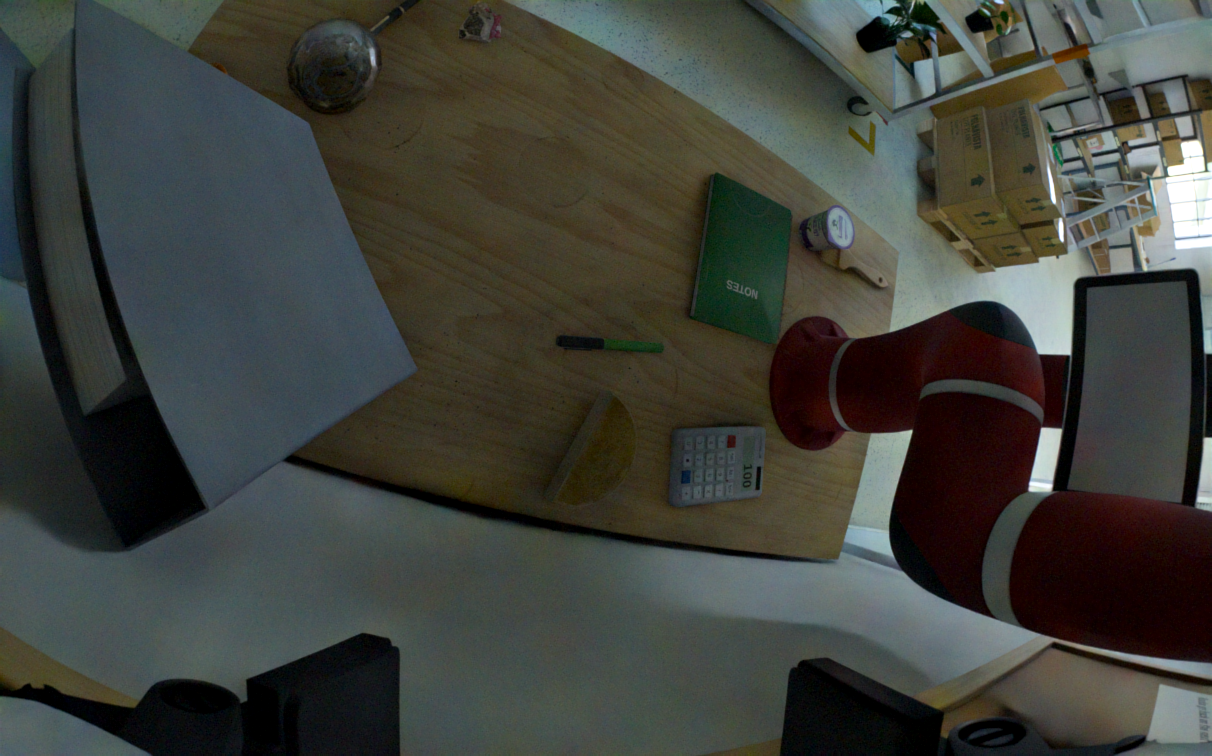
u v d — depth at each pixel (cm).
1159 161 269.6
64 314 13.6
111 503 14.7
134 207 14.9
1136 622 13.6
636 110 59.8
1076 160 347.2
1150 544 14.6
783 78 174.3
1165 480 24.5
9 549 8.4
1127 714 15.3
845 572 72.1
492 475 52.2
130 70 14.7
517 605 29.7
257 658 13.7
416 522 40.8
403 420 48.0
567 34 55.4
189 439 15.1
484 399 51.8
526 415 53.9
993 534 27.9
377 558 29.3
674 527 62.4
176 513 18.3
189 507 18.0
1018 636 41.2
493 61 51.3
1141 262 349.6
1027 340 36.8
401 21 46.1
